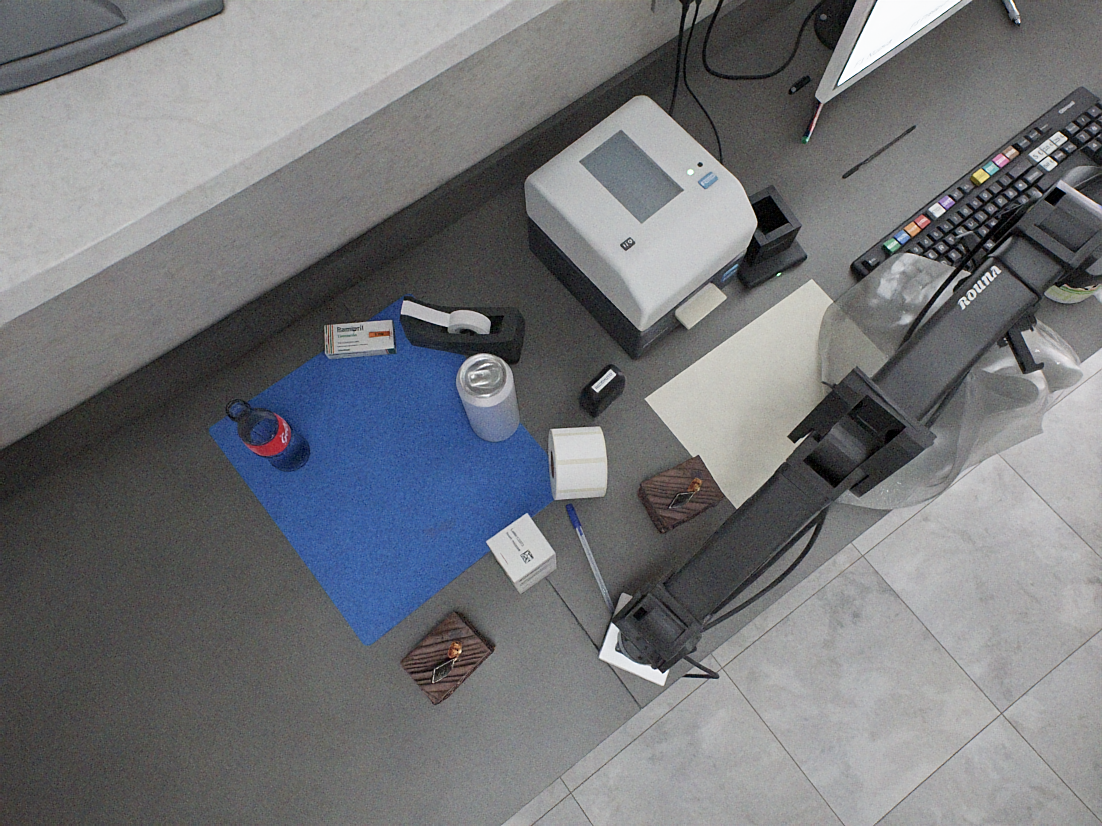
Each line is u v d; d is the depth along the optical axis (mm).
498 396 840
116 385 934
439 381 1007
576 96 1052
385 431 987
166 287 863
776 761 1720
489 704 897
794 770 1715
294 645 916
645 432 991
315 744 885
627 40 1025
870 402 623
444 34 474
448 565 938
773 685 1765
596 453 889
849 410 629
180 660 911
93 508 963
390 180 949
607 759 1720
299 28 475
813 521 748
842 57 862
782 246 1028
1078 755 1728
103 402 928
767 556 725
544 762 879
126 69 465
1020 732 1739
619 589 934
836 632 1798
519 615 925
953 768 1718
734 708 1751
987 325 627
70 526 956
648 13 1007
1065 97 1113
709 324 1034
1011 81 1140
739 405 1001
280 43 472
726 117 1126
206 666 909
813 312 1038
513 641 916
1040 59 1149
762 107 1131
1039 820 1691
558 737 886
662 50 1073
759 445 985
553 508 962
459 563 939
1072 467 1911
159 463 979
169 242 813
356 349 999
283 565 942
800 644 1790
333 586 931
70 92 460
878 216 1080
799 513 702
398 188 971
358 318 1036
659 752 1724
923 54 1155
